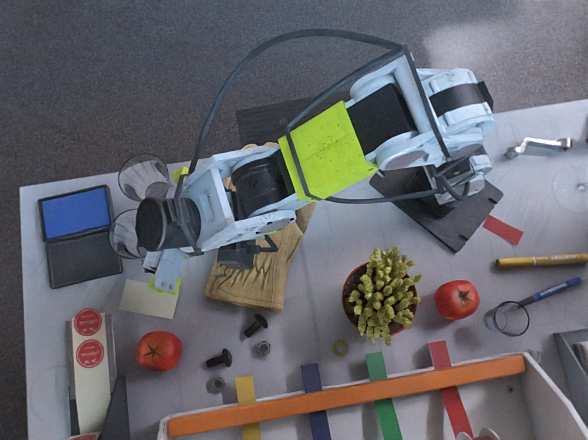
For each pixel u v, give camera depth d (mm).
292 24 1894
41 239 756
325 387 687
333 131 443
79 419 667
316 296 739
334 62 1855
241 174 488
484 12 1918
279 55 1859
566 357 700
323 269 750
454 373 666
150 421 692
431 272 750
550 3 1932
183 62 1847
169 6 1907
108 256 748
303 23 1895
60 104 1797
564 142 780
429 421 688
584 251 762
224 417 648
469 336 727
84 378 677
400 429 685
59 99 1802
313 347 721
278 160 479
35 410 694
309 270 749
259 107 1799
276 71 1842
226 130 1780
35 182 1721
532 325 732
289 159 468
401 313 620
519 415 691
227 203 487
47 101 1800
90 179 781
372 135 426
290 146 462
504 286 746
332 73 1843
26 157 1744
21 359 1572
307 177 457
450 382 663
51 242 747
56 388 702
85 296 735
